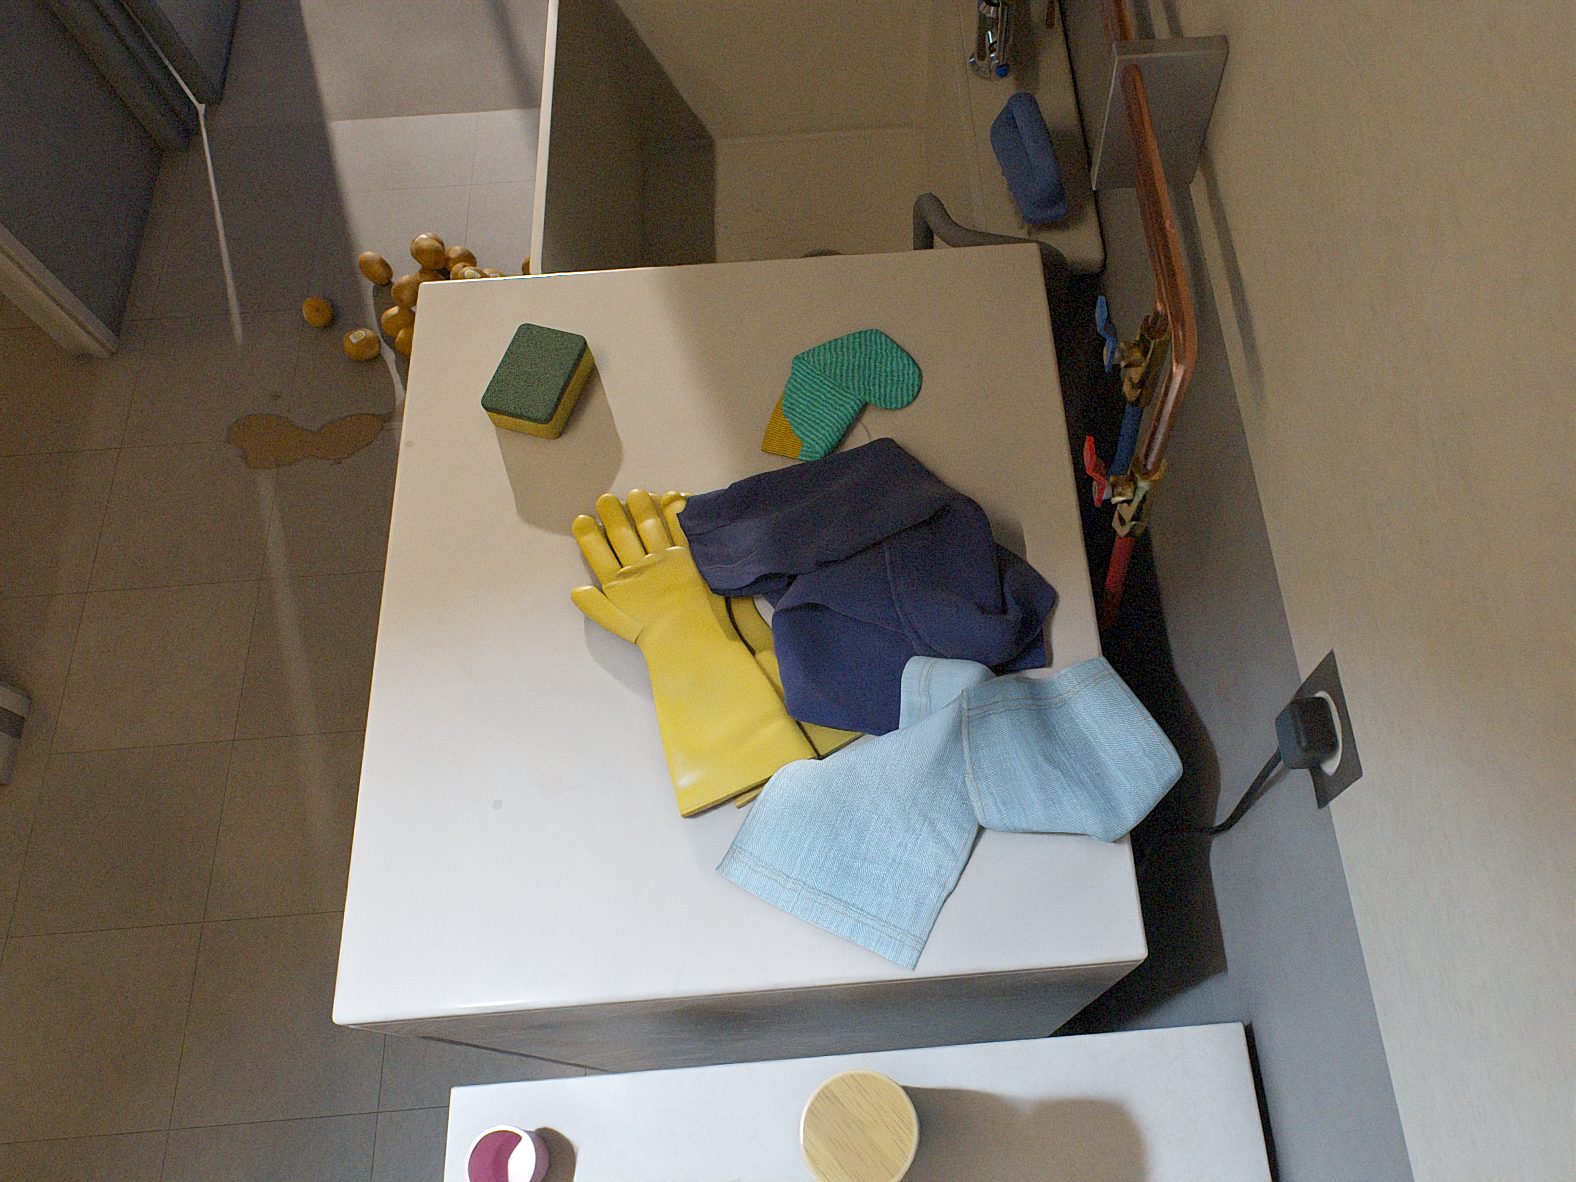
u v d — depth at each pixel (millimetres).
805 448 991
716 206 1629
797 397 1007
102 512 2081
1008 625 874
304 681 1948
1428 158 509
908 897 838
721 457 995
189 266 2304
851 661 907
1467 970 530
